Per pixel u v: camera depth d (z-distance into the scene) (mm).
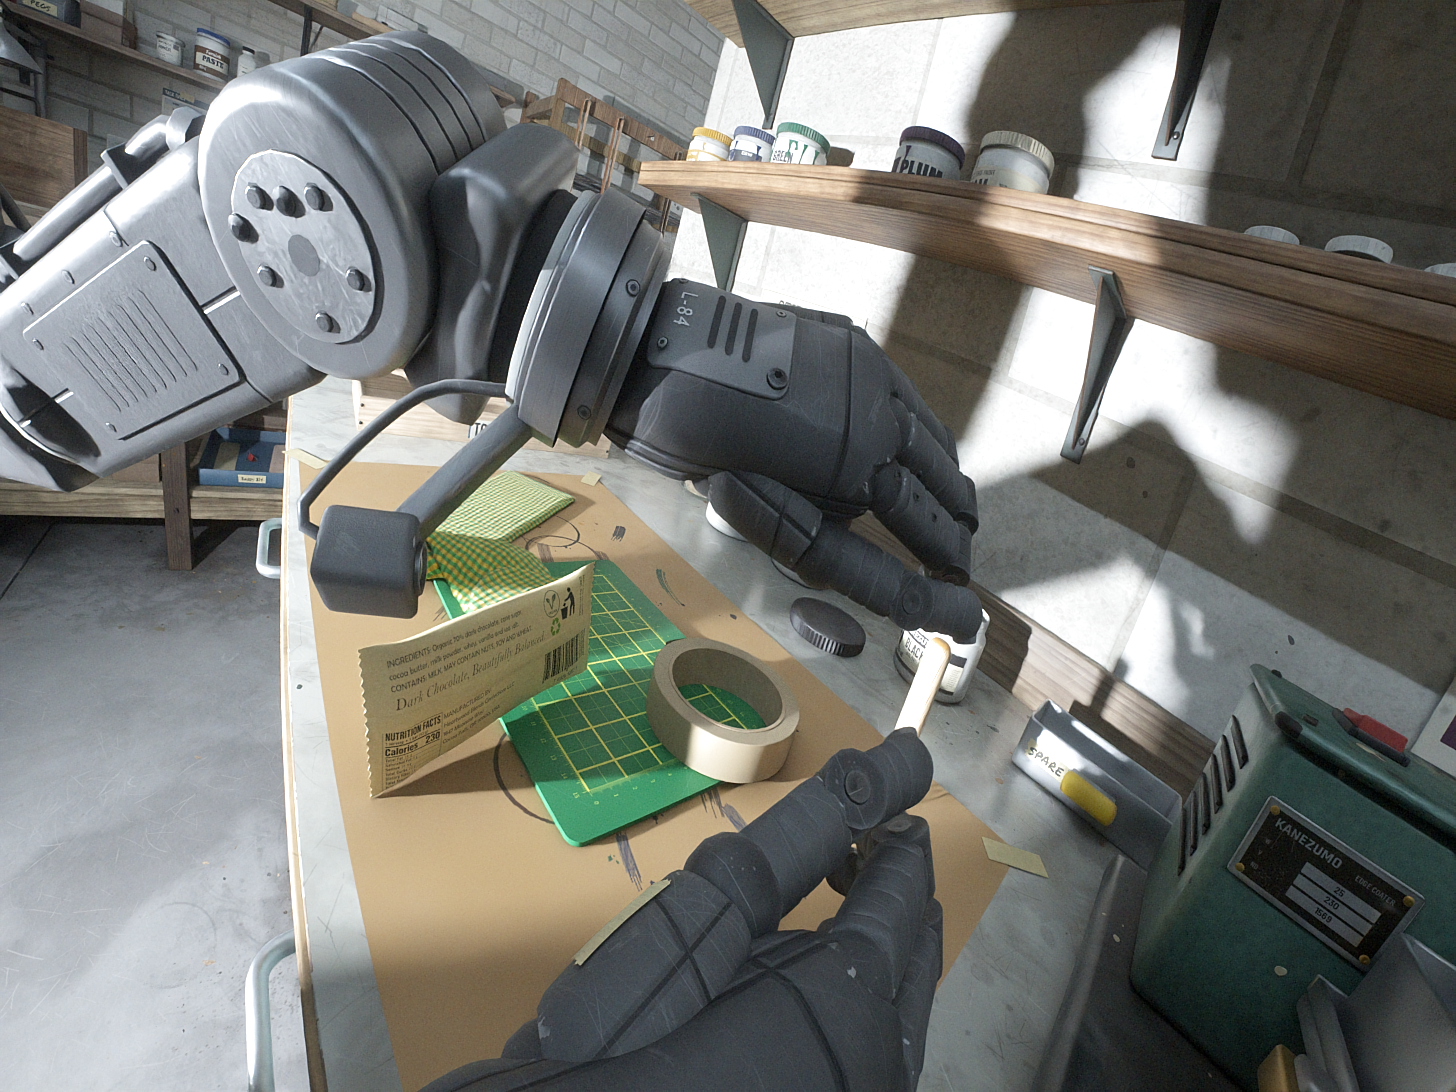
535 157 127
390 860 194
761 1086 58
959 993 230
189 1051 625
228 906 808
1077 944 275
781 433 143
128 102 1351
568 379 133
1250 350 400
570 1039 60
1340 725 195
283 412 1943
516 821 237
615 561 517
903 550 673
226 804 954
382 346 127
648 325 148
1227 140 414
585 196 136
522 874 215
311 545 349
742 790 313
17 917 635
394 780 221
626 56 2445
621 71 2461
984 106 591
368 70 105
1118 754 424
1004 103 573
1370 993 139
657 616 450
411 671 213
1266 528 406
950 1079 192
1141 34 460
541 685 304
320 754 220
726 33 868
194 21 1392
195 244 117
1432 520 321
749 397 143
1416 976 124
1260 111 393
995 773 416
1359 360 311
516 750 273
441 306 127
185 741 1018
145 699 1048
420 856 202
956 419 640
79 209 118
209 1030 656
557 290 125
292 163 97
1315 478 378
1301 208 376
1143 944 218
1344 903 157
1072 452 534
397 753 217
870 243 716
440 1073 142
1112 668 509
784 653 478
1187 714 453
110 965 653
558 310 126
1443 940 137
